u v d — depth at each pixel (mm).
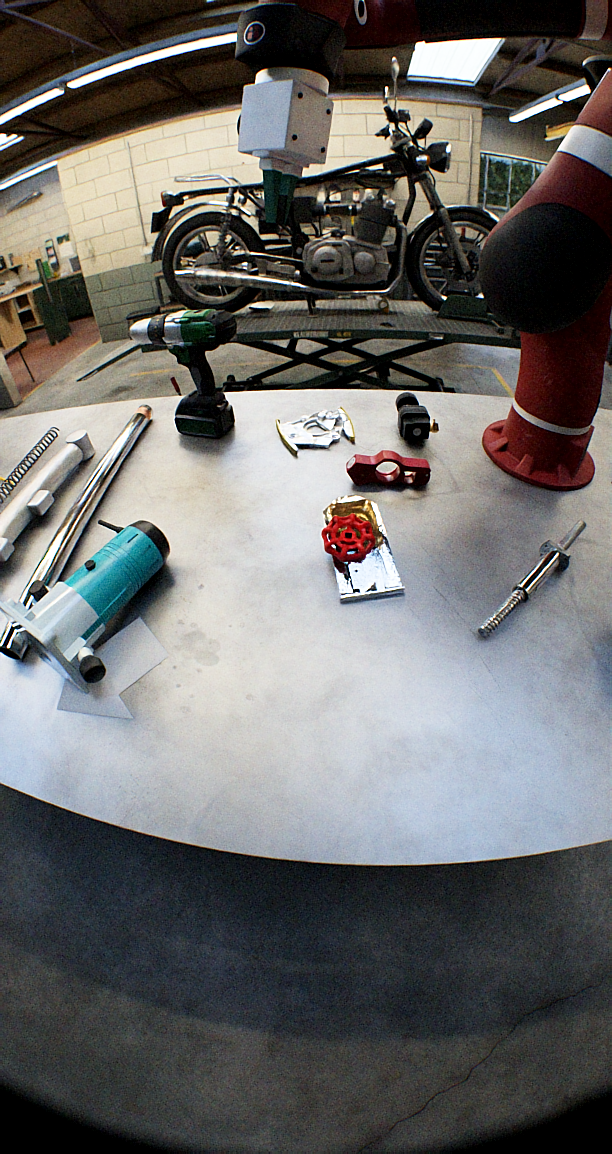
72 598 352
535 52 2074
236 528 523
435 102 2257
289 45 177
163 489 595
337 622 414
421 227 1708
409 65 2854
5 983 493
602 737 294
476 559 463
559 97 2061
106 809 278
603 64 180
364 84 3446
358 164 1501
